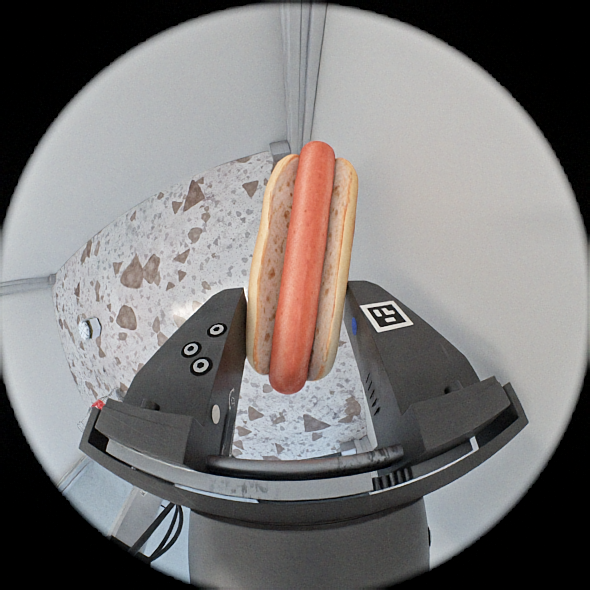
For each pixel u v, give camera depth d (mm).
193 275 322
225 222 312
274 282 106
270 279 103
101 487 236
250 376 341
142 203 304
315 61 90
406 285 129
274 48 79
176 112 137
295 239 91
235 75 111
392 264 143
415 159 74
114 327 334
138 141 151
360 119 102
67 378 330
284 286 94
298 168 90
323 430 356
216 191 305
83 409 352
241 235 314
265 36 59
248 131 227
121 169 183
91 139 89
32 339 208
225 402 63
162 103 111
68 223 198
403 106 57
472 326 69
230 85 125
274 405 348
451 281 80
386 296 89
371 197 142
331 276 98
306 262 90
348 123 121
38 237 142
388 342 66
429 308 105
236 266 320
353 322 93
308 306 92
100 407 258
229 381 70
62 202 140
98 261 317
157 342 336
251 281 100
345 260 96
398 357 60
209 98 136
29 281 203
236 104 162
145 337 335
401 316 76
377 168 115
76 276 320
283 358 90
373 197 138
